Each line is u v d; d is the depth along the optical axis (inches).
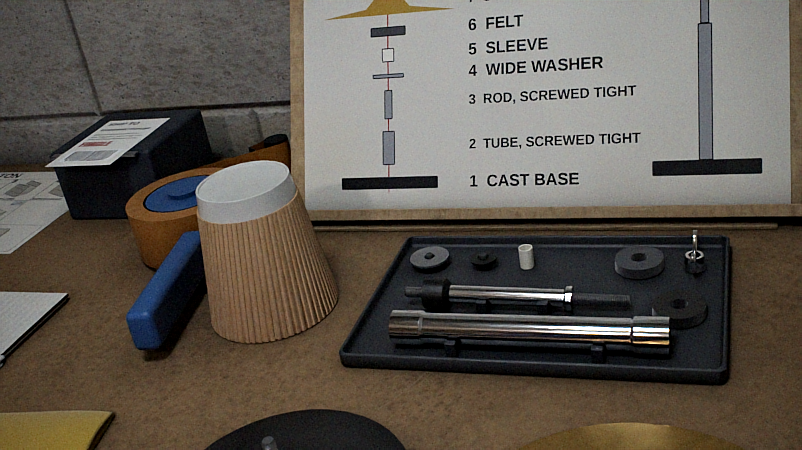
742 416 21.75
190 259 30.20
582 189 31.08
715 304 25.66
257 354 27.54
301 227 27.90
